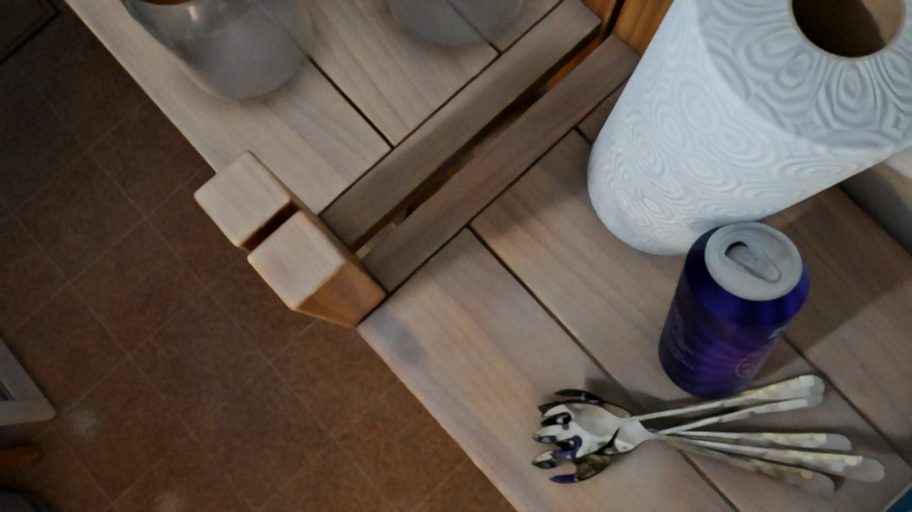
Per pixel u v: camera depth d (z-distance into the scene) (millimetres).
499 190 461
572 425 414
